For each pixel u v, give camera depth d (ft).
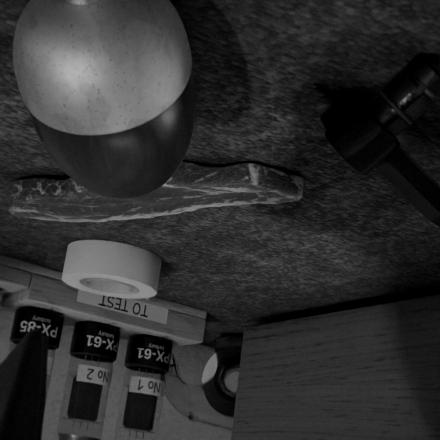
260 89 0.827
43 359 0.409
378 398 1.438
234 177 1.002
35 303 1.689
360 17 0.682
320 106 0.845
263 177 1.000
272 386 1.725
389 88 0.712
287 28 0.713
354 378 1.507
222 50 0.764
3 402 0.380
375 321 1.500
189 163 1.028
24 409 0.375
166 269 1.582
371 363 1.478
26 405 0.377
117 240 1.432
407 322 1.427
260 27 0.717
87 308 1.730
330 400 1.549
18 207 1.197
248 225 1.254
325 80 0.792
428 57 0.728
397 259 1.320
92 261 1.431
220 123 0.917
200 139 0.967
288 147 0.955
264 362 1.776
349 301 1.633
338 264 1.392
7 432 0.359
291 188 1.015
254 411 1.758
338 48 0.733
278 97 0.839
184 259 1.494
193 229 1.311
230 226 1.271
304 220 1.197
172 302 1.857
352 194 1.071
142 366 1.849
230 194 1.040
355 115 0.716
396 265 1.352
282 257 1.397
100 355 1.778
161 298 1.841
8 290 1.712
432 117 0.836
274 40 0.735
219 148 0.985
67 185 1.123
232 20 0.713
